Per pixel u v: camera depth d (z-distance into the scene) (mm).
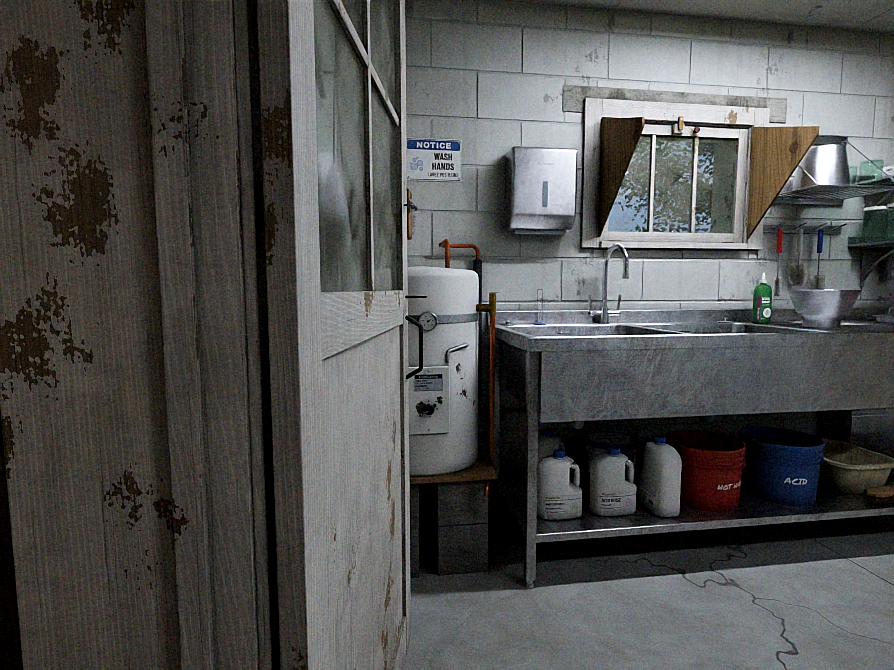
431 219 2196
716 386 1787
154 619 584
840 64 2414
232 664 602
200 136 544
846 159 2171
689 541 2103
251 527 592
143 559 576
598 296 2340
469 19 2138
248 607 599
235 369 571
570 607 1669
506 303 2279
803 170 2191
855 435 2623
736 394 1802
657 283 2378
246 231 567
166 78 523
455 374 1796
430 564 1930
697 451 1920
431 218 2195
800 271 2384
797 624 1584
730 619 1608
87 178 531
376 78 1017
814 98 2410
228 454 579
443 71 2142
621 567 1908
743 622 1593
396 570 1314
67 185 529
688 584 1798
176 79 524
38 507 554
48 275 534
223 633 597
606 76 2249
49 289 535
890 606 1672
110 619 576
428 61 2129
